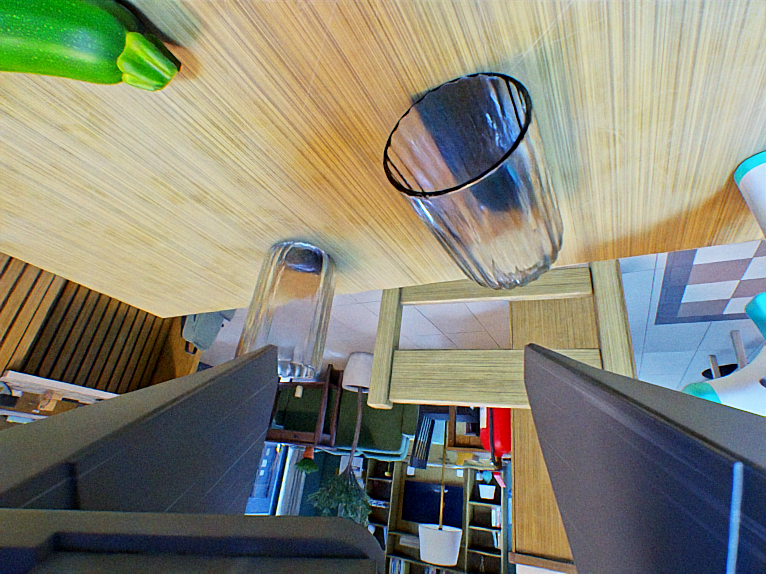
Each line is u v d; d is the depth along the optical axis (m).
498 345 2.830
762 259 1.516
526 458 1.314
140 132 0.224
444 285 0.706
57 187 0.285
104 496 0.051
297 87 0.186
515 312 1.563
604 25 0.145
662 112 0.175
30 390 2.178
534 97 0.177
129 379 2.472
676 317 2.081
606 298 0.584
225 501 0.082
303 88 0.186
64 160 0.255
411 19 0.152
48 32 0.136
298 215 0.284
